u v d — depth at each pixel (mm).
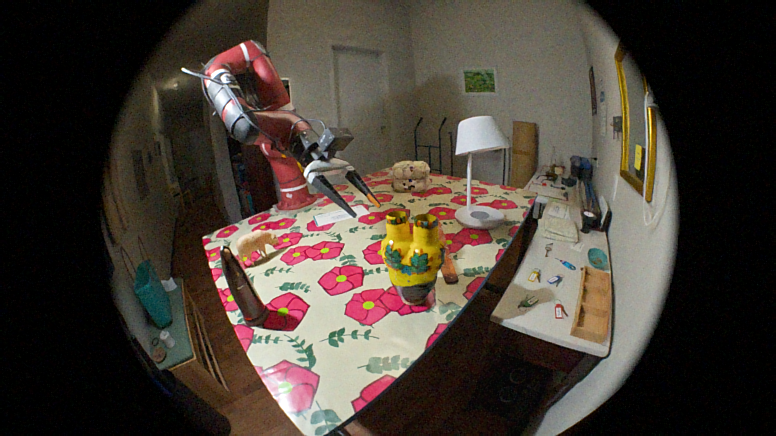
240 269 416
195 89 3814
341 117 2454
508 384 800
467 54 2364
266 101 691
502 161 2639
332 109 2208
